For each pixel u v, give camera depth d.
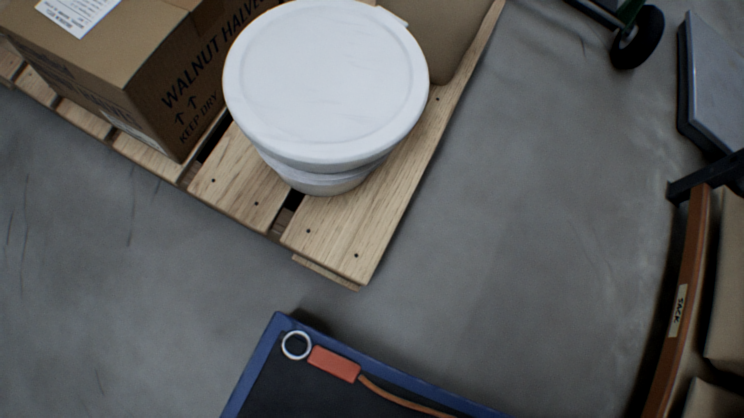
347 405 0.463
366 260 0.513
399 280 0.656
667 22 1.013
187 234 0.624
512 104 0.793
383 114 0.364
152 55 0.339
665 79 0.919
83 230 0.593
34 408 0.484
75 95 0.445
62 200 0.599
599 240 0.735
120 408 0.522
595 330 0.681
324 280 0.638
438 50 0.526
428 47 0.526
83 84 0.371
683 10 1.066
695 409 0.475
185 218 0.630
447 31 0.489
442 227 0.693
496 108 0.783
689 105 0.810
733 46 1.086
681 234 0.777
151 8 0.350
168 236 0.617
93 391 0.520
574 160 0.779
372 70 0.377
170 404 0.541
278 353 0.470
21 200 0.583
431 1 0.463
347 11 0.394
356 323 0.626
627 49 0.791
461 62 0.628
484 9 0.454
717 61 0.875
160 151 0.495
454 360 0.630
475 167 0.736
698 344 0.576
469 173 0.731
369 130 0.357
